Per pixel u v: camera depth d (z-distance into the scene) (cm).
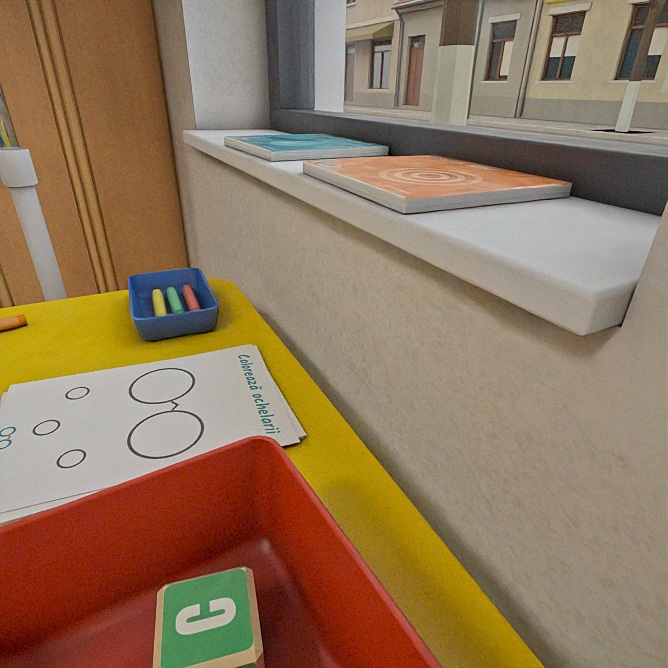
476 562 32.9
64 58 87.3
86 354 43.6
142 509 20.7
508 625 22.2
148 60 93.4
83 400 36.5
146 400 36.7
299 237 49.3
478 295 27.1
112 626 21.4
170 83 91.5
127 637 21.0
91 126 93.8
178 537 22.4
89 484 28.9
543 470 25.4
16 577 18.7
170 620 17.9
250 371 40.7
